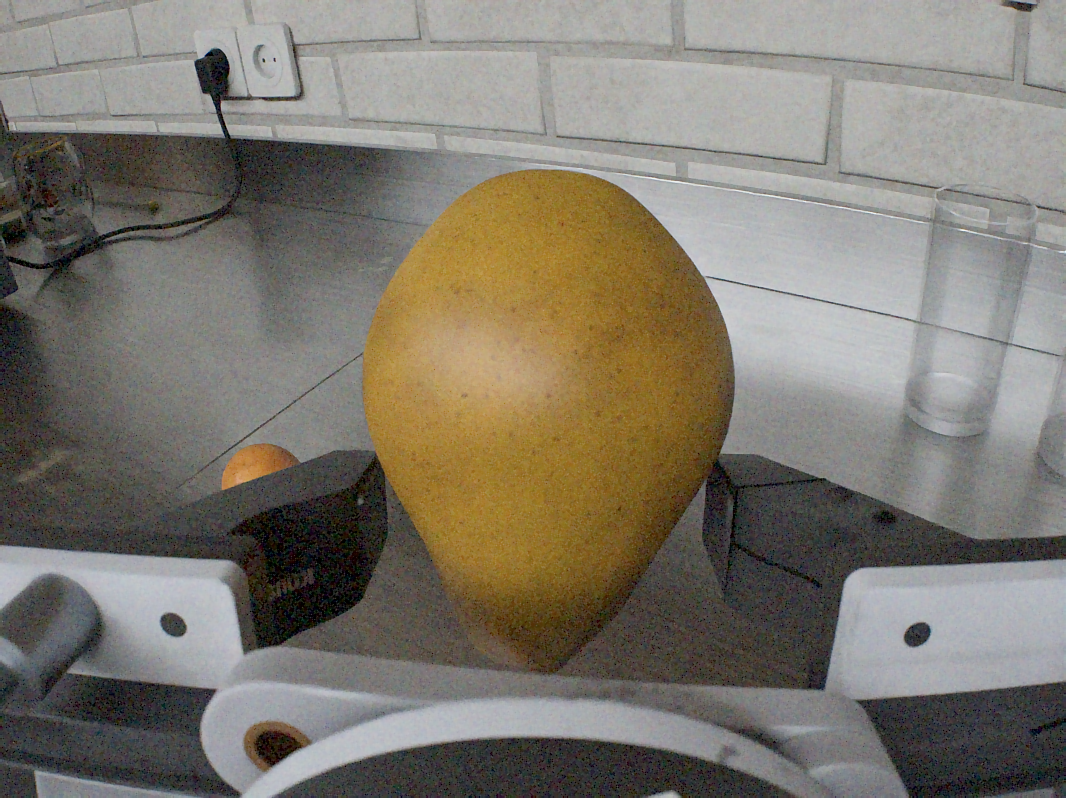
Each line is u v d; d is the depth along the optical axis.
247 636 0.080
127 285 0.797
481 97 0.721
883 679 0.077
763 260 0.634
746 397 0.527
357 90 0.798
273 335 0.665
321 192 0.888
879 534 0.109
